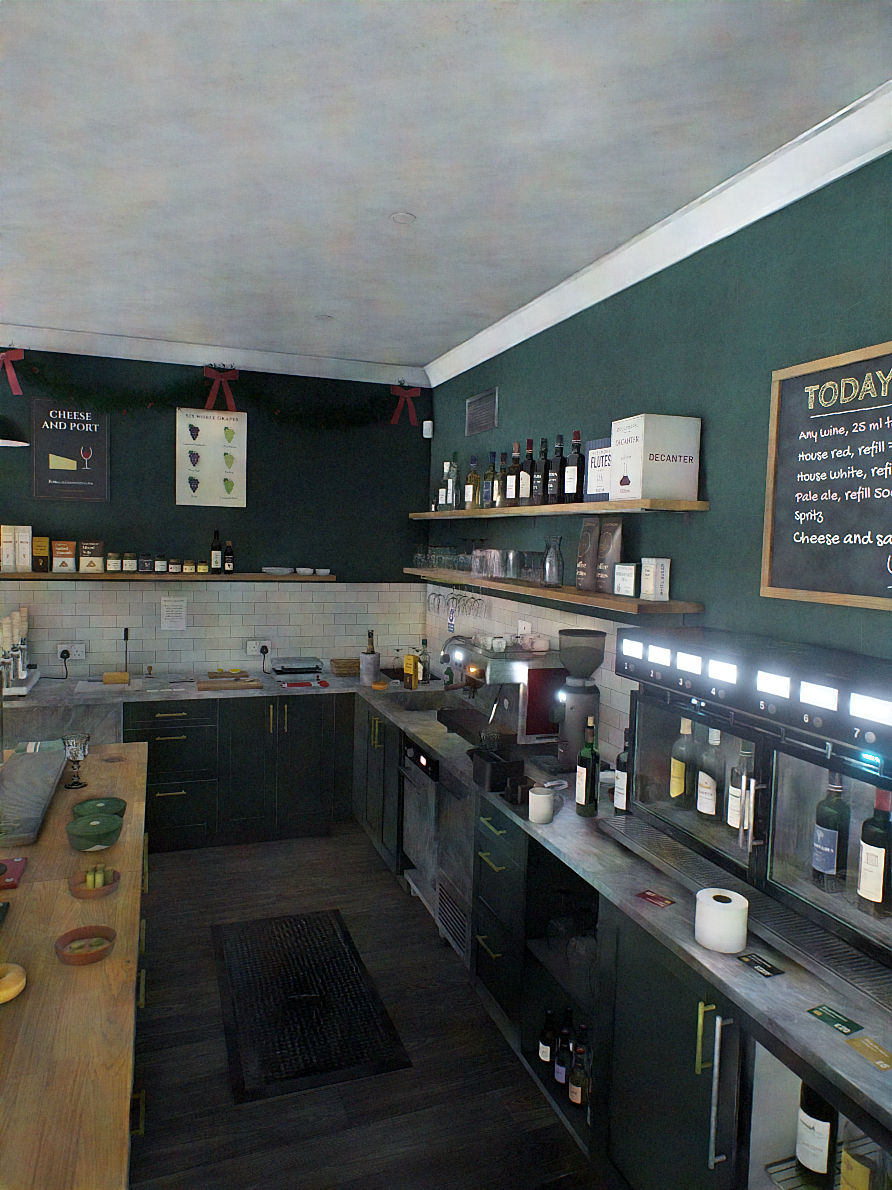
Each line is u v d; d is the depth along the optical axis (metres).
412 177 2.461
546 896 2.598
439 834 3.476
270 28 1.752
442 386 5.170
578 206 2.640
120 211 2.787
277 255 3.186
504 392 4.242
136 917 1.764
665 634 2.273
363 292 3.641
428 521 5.417
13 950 1.613
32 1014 1.404
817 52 1.784
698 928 1.780
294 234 2.957
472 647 3.526
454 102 2.030
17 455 4.538
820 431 2.203
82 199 2.694
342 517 5.211
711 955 1.726
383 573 5.334
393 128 2.168
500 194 2.565
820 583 2.202
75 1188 1.037
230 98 2.040
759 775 1.929
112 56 1.872
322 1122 2.431
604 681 3.263
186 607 4.903
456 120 2.117
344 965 3.302
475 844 2.983
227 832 4.546
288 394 5.034
